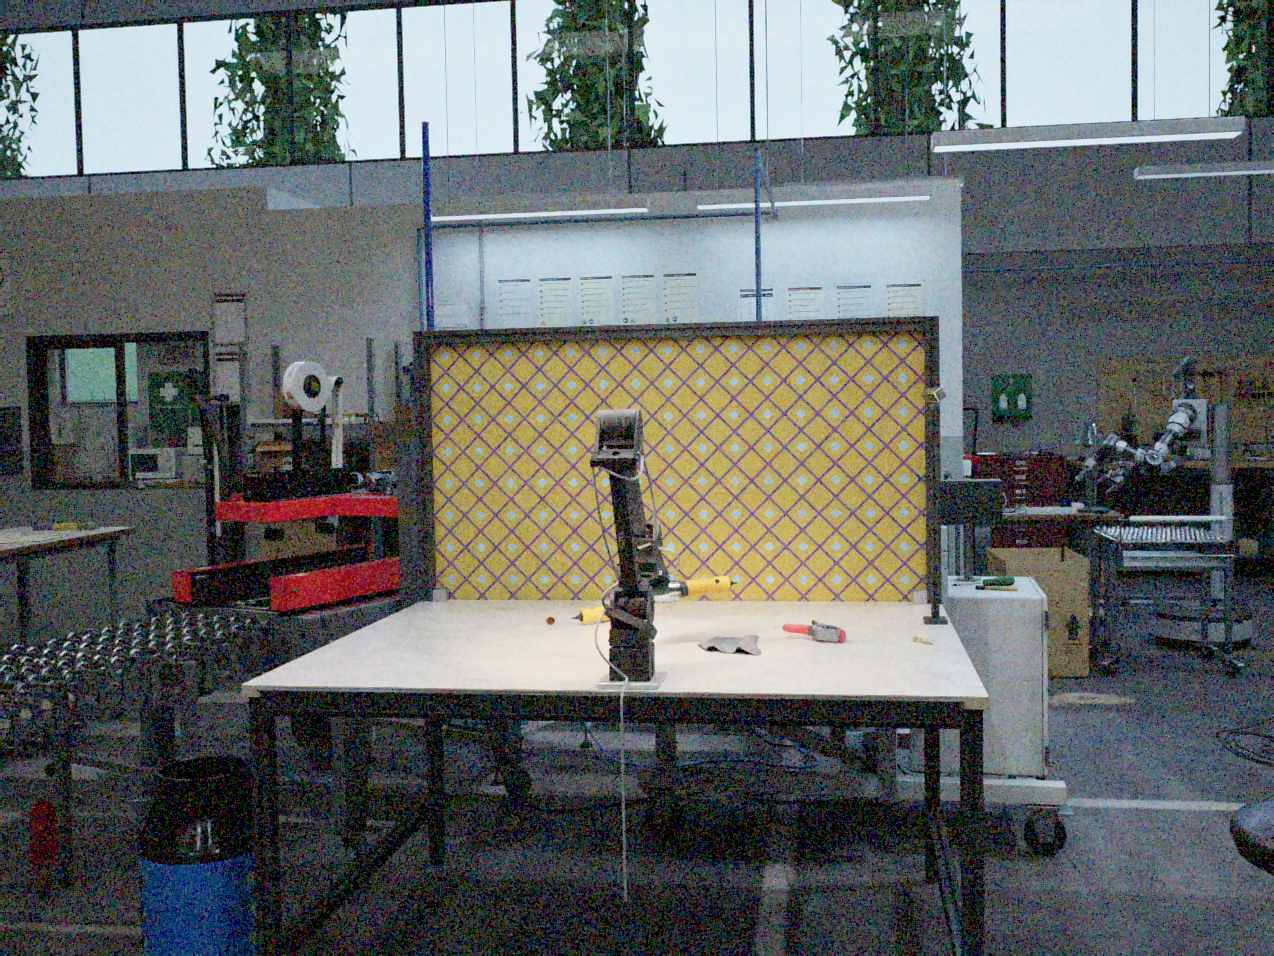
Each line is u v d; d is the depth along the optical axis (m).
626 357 3.710
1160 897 3.468
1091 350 10.213
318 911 2.924
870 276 6.920
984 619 3.868
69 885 3.708
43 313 7.659
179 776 2.998
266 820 2.683
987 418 10.359
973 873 2.470
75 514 7.690
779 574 3.671
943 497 4.187
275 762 2.710
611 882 3.654
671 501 3.709
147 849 2.829
